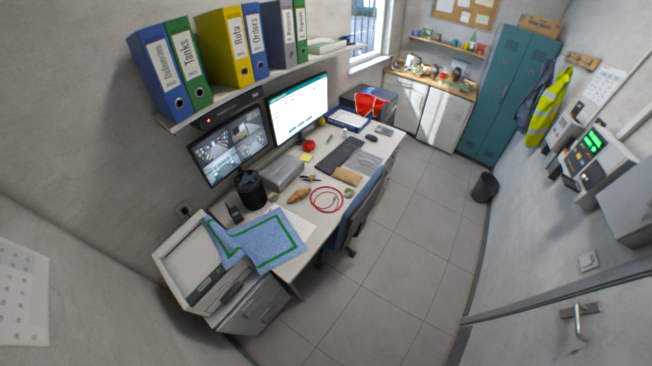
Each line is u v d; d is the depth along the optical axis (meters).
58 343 0.214
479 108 1.966
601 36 0.596
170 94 0.491
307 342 1.226
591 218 0.509
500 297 0.938
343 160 1.366
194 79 0.535
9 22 0.183
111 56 0.419
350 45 1.215
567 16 0.966
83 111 0.416
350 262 1.653
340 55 1.534
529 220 1.018
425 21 2.015
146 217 0.798
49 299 0.258
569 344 0.371
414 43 2.319
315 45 0.994
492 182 1.923
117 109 0.518
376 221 1.913
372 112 1.720
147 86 0.550
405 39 2.354
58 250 0.378
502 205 1.577
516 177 1.473
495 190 1.802
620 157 0.384
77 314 0.306
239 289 0.827
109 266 0.608
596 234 0.459
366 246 1.746
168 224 0.932
